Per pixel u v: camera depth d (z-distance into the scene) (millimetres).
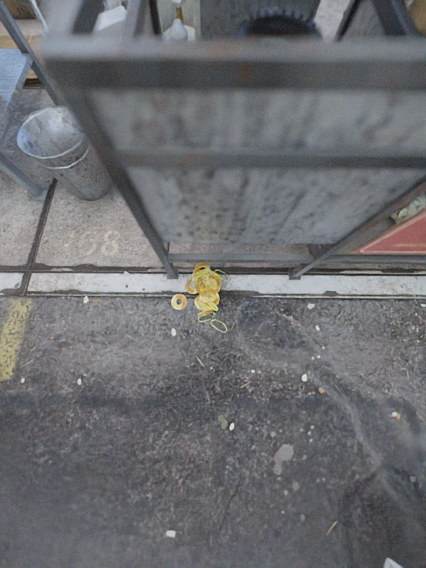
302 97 221
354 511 625
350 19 518
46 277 846
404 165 297
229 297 828
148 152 280
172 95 220
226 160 291
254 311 805
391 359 753
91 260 869
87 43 186
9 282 840
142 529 612
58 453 668
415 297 823
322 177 330
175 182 343
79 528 613
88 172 812
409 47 184
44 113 764
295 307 810
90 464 659
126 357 755
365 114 237
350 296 824
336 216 435
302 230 493
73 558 593
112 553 597
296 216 436
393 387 726
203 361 751
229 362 750
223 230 496
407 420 696
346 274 857
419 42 186
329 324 791
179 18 699
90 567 587
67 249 883
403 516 622
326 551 598
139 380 732
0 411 703
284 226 476
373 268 859
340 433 685
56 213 937
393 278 846
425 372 740
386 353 760
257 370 742
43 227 922
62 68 192
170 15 749
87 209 944
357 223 461
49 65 190
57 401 712
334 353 759
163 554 596
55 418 697
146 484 644
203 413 702
